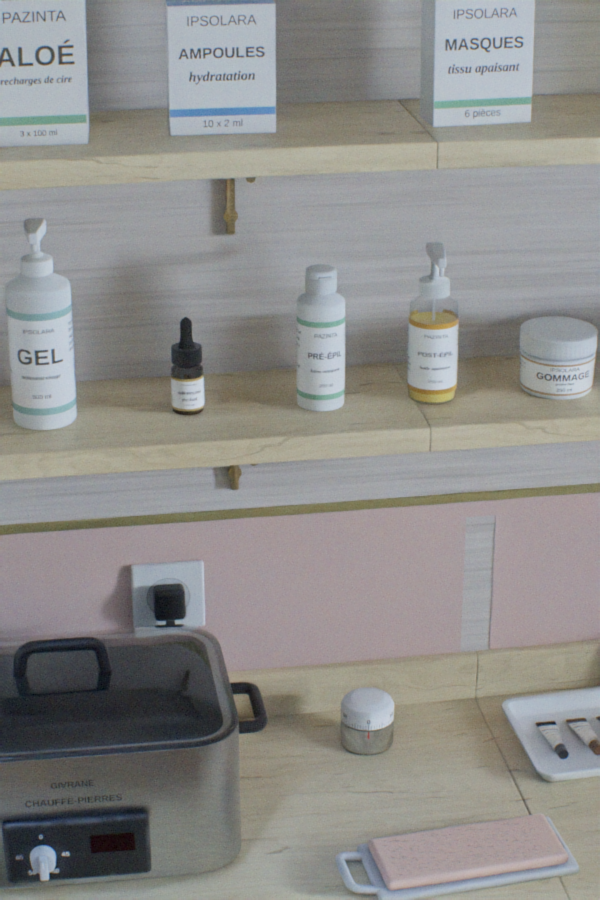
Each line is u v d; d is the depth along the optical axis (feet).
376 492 7.033
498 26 5.974
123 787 6.059
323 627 7.222
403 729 7.196
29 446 6.124
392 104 6.356
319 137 5.926
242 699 7.237
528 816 6.517
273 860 6.408
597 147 5.962
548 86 6.512
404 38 6.364
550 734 7.059
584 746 7.048
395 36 6.356
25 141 5.852
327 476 6.975
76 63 5.768
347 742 7.038
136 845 6.110
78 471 6.122
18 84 5.777
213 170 5.795
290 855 6.436
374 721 6.963
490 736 7.142
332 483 6.989
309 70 6.357
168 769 6.058
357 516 7.056
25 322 6.090
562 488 7.137
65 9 5.697
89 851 6.092
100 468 6.130
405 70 6.410
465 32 5.955
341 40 6.333
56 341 6.134
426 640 7.319
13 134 5.839
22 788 6.001
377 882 6.234
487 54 6.003
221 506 6.954
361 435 6.232
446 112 6.047
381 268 6.684
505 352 6.890
